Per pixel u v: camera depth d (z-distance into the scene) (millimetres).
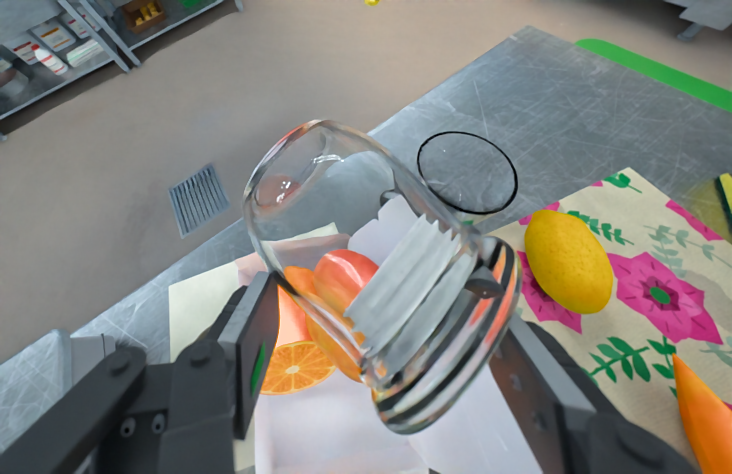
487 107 438
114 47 2094
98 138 1807
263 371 88
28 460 51
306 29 1991
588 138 379
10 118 2152
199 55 2090
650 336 265
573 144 379
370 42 1773
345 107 1522
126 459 62
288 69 1793
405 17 1837
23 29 1730
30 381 267
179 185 1467
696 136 353
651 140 361
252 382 79
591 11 1535
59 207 1553
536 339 71
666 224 309
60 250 1396
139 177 1552
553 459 58
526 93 437
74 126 1929
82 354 304
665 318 269
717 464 203
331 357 229
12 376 273
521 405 69
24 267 1385
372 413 275
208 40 2179
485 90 456
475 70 483
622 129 377
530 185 362
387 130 453
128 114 1879
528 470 150
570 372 67
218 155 1522
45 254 1401
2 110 1930
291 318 263
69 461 51
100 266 1302
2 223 1575
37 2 1679
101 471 61
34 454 51
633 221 317
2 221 1584
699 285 277
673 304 273
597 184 346
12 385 268
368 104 1501
